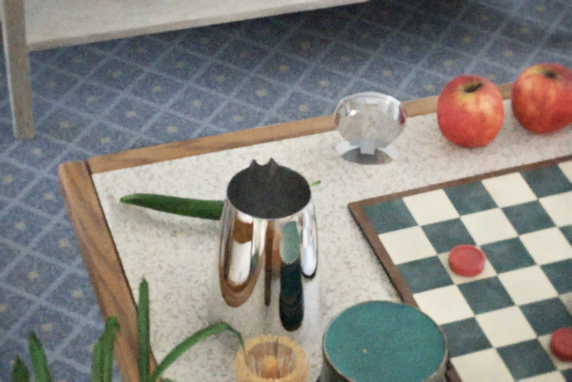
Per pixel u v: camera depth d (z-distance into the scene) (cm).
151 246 150.0
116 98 288.4
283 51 299.8
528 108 160.4
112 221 152.4
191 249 149.9
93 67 294.9
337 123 157.6
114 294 145.2
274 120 284.8
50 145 278.4
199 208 150.0
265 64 296.8
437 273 147.4
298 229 133.5
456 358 139.8
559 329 141.2
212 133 281.8
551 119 160.5
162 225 152.2
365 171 158.6
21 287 252.9
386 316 134.5
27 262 257.1
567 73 161.2
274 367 126.2
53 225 263.6
